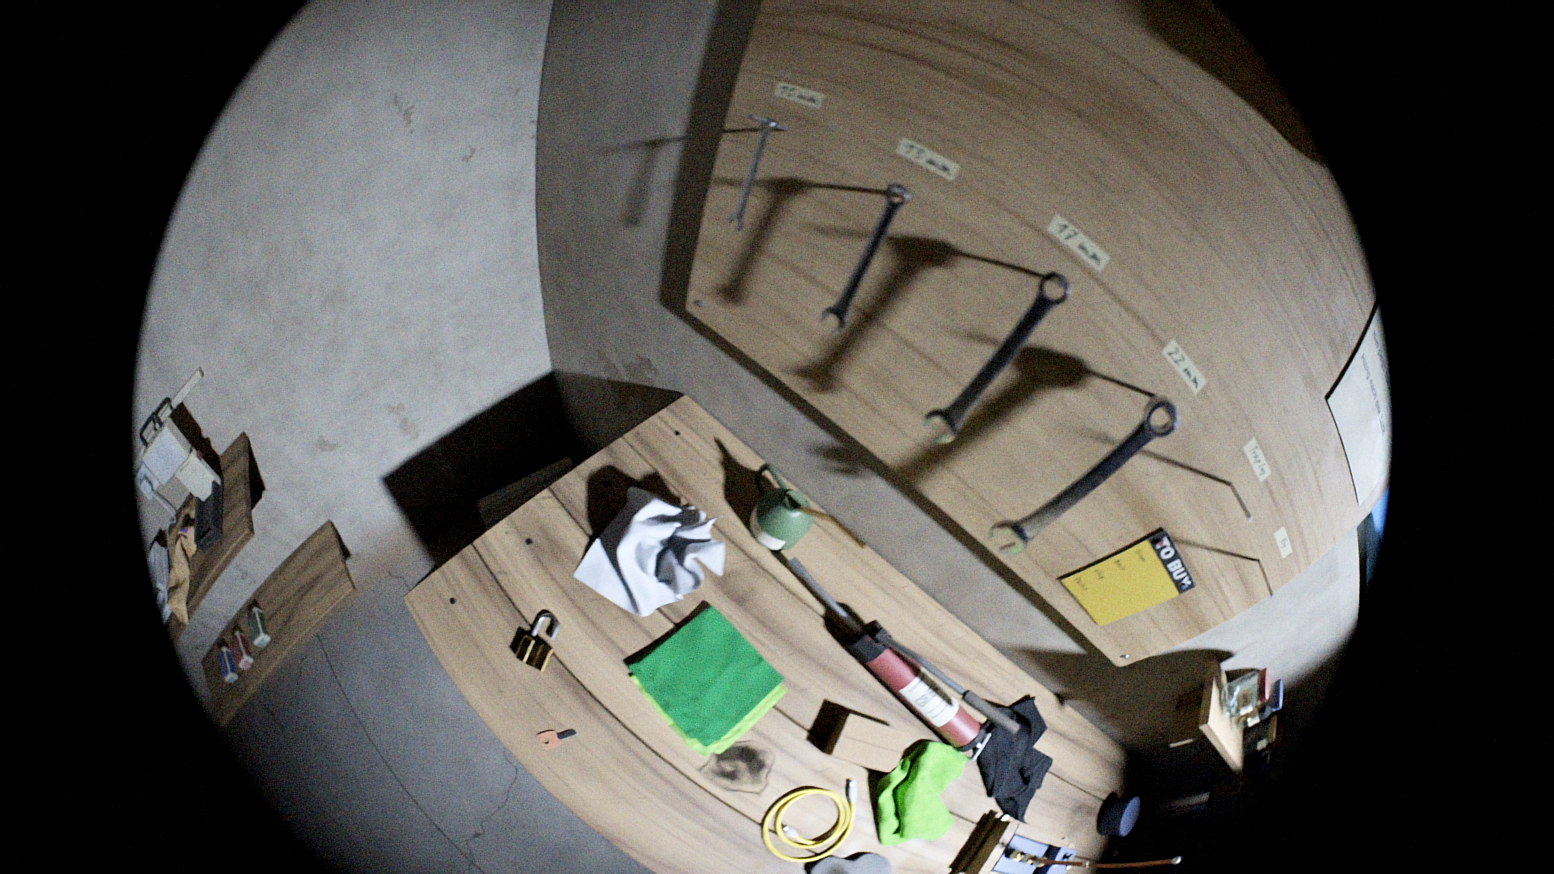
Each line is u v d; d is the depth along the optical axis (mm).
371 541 863
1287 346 106
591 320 877
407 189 472
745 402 677
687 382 755
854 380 482
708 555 492
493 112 506
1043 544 408
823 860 304
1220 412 192
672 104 423
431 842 397
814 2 227
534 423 1334
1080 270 250
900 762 414
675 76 390
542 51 465
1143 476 282
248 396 313
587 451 1429
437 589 418
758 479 646
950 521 526
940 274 343
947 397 410
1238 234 115
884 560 654
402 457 866
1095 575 365
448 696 824
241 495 259
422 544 1106
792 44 274
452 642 383
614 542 551
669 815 328
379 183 405
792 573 601
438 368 838
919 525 570
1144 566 308
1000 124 223
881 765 399
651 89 423
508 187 681
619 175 563
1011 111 209
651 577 496
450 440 1018
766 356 555
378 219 456
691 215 524
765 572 591
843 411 520
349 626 776
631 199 579
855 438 531
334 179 305
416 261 604
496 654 400
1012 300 309
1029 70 173
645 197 557
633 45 383
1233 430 184
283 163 170
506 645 413
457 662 369
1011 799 371
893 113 274
